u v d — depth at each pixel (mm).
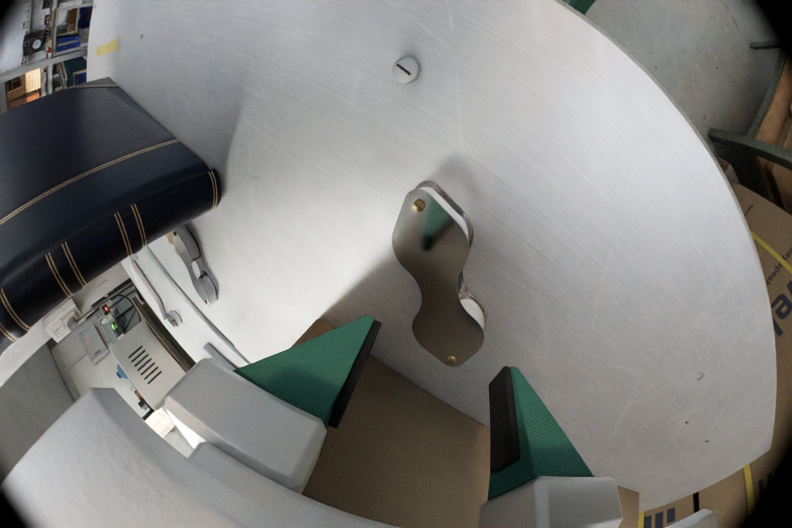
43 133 62
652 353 65
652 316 60
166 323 410
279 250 122
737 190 252
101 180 75
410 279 97
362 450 94
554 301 76
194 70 91
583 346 78
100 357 2149
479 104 60
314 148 87
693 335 53
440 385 121
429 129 69
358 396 112
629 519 83
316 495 73
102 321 2305
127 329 2695
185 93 101
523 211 69
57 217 52
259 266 136
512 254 76
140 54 102
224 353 265
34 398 702
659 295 57
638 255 57
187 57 89
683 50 269
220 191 120
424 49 58
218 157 111
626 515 87
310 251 112
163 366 636
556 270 72
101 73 144
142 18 86
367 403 111
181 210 102
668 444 74
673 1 196
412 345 114
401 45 60
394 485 87
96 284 501
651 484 95
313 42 67
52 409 916
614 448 94
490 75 55
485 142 65
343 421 101
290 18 65
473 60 55
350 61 67
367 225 94
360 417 105
